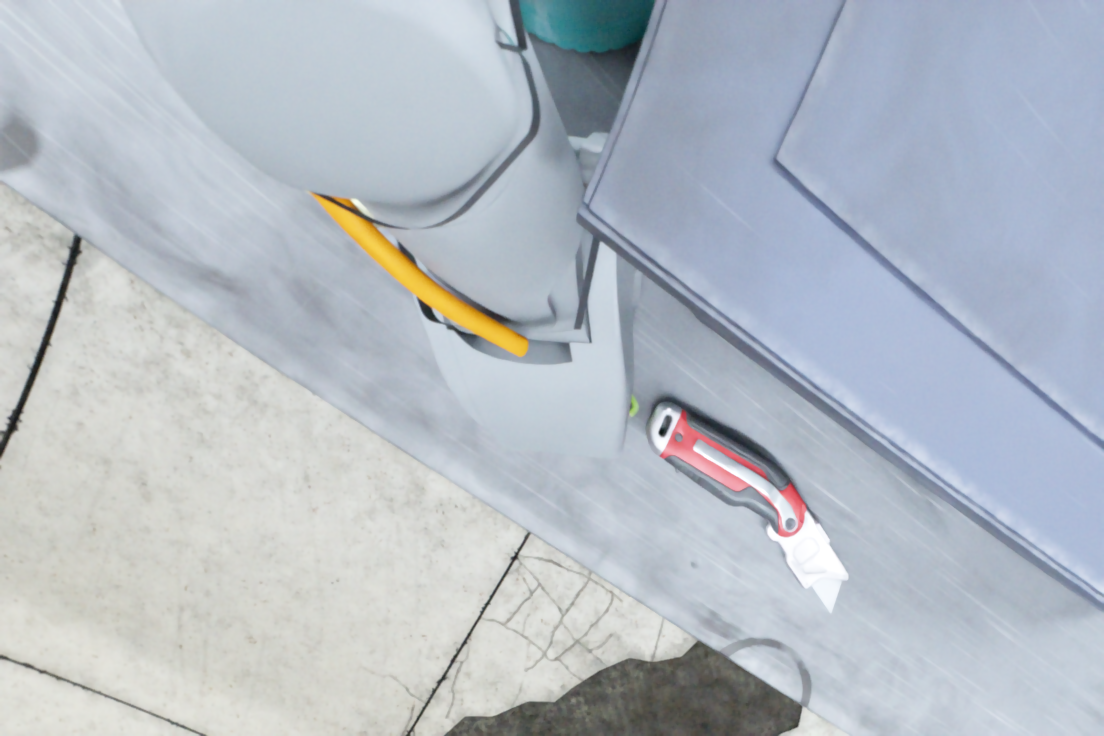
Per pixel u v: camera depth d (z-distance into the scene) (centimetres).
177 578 127.1
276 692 136.3
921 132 22.6
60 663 129.1
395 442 44.9
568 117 41.2
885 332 24.5
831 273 23.6
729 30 21.3
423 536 131.2
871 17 21.6
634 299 40.4
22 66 38.7
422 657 138.5
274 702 136.8
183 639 130.5
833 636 54.4
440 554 132.7
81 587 125.6
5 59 38.6
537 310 30.1
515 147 20.7
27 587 124.7
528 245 26.0
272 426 121.7
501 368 34.4
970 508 27.4
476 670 141.1
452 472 46.0
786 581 52.2
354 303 42.2
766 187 22.5
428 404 44.5
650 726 152.0
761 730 157.0
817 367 24.5
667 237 22.5
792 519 48.7
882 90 22.1
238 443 121.8
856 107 22.1
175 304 115.0
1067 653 58.5
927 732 58.8
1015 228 24.0
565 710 147.5
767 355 24.3
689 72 21.4
